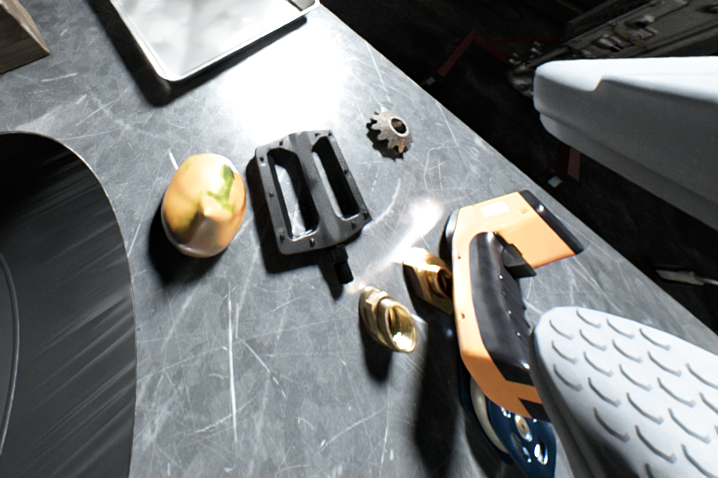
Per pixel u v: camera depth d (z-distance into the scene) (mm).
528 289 216
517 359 122
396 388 163
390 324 183
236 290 179
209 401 146
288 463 137
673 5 836
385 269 205
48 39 289
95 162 215
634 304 224
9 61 247
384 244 217
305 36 382
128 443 110
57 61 272
